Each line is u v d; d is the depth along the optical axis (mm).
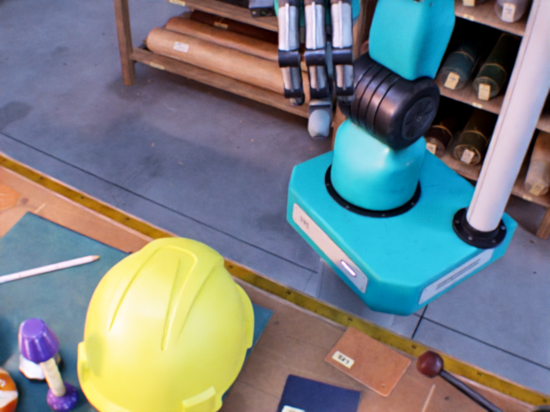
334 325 877
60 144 2478
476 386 810
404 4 793
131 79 2784
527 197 2149
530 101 766
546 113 2010
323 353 841
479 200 906
